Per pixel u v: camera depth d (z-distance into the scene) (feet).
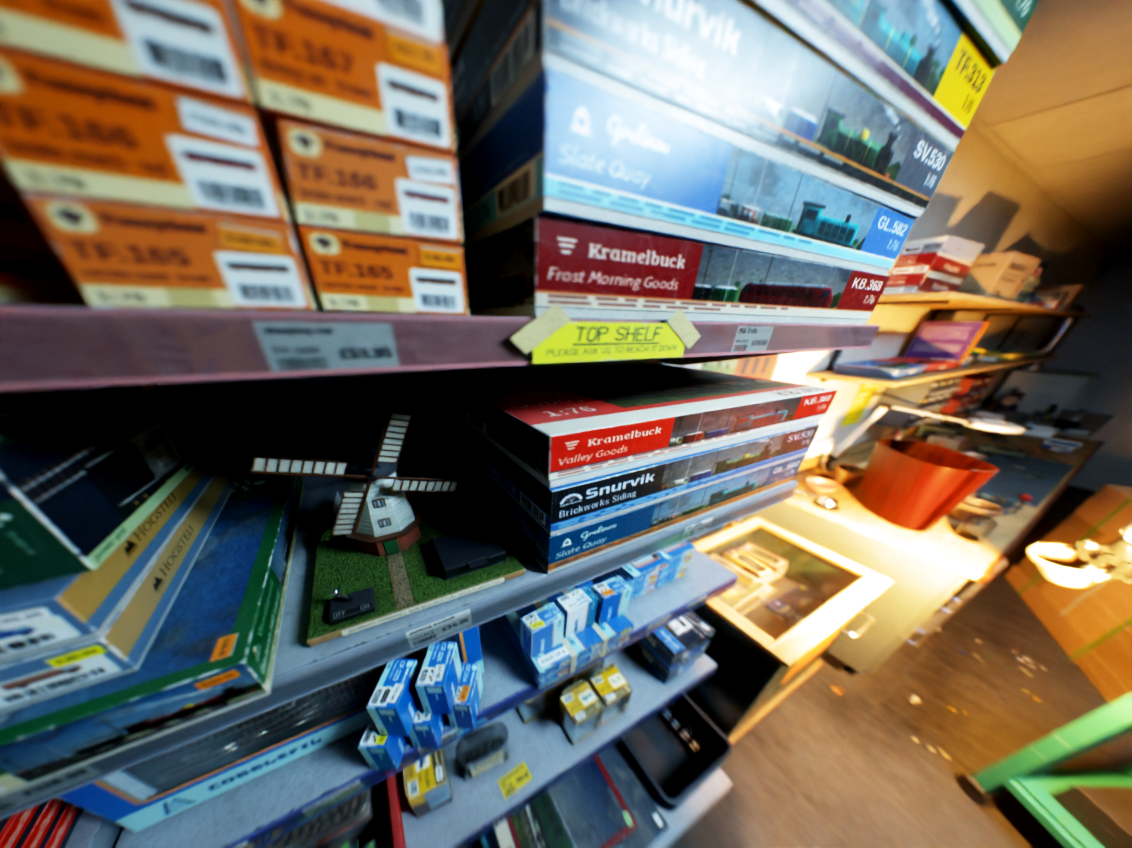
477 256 0.966
